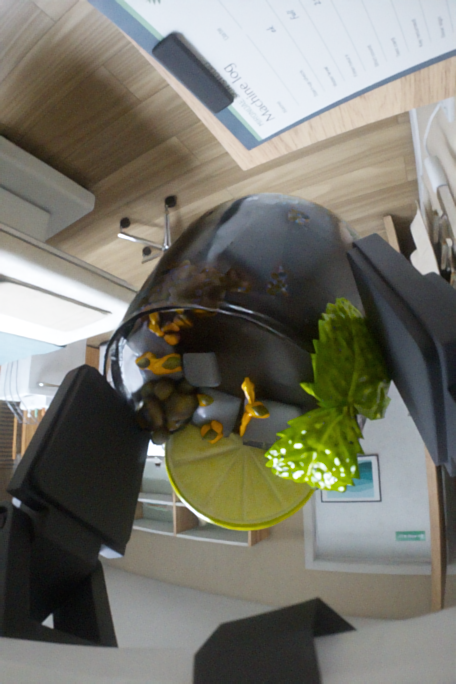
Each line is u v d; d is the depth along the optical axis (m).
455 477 2.014
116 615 2.272
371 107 0.307
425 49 0.234
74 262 0.947
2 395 1.949
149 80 0.951
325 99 0.298
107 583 2.894
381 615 2.026
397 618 1.967
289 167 1.370
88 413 0.081
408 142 1.198
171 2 0.205
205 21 0.223
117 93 0.986
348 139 1.209
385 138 1.190
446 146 0.757
